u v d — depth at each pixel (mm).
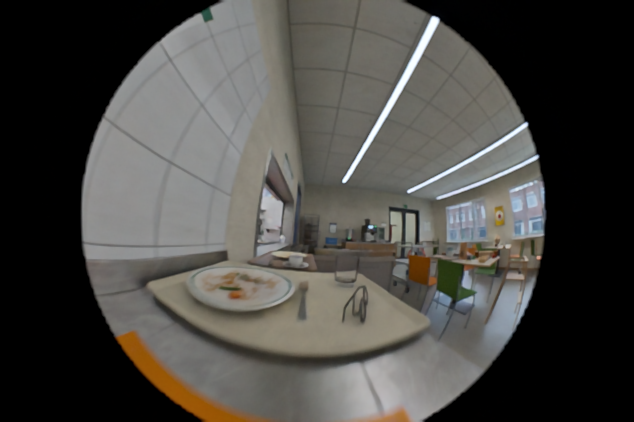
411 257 1439
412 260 1414
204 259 315
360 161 2844
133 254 80
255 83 418
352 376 65
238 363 67
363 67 757
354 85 1042
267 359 87
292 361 91
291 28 327
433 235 4374
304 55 688
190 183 261
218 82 211
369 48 488
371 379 54
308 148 2562
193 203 283
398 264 4335
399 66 580
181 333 65
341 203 4497
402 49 346
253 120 540
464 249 969
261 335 126
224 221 455
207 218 353
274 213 4413
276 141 985
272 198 4487
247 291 244
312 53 661
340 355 103
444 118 955
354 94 1183
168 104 97
